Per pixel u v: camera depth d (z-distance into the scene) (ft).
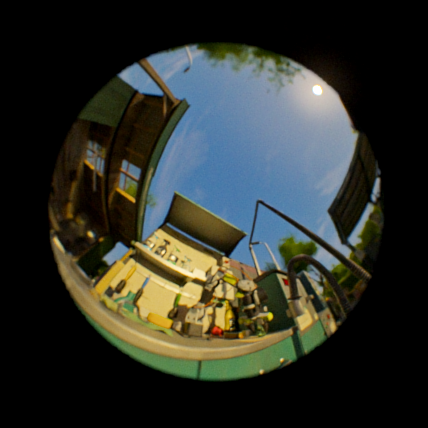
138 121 3.765
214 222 3.801
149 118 3.822
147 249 1.878
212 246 4.503
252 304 0.877
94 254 4.026
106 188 4.355
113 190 5.301
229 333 0.708
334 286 0.443
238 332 0.711
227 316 1.285
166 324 0.787
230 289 2.260
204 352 0.207
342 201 5.298
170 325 0.815
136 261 1.719
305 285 2.632
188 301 1.713
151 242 2.247
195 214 3.730
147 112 3.568
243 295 1.002
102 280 0.470
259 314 0.751
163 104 2.573
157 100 3.175
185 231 4.246
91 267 3.459
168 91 2.017
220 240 4.240
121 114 2.142
